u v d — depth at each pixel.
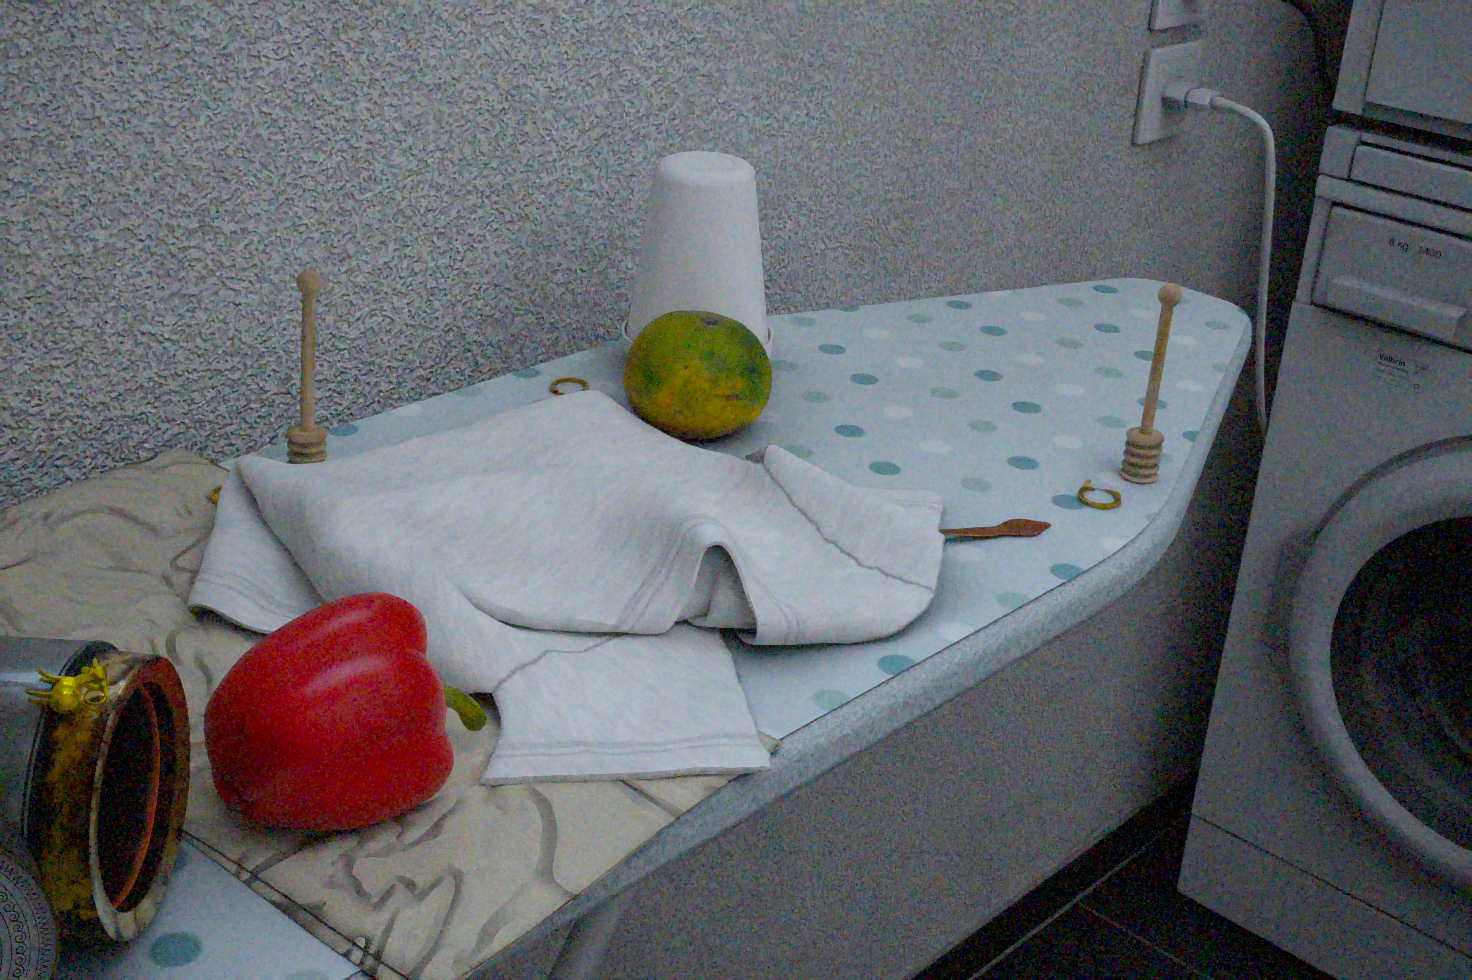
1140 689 1.978
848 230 1.321
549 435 0.928
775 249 1.269
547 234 1.106
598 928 1.029
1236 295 1.817
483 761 0.695
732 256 1.012
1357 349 1.677
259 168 0.942
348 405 1.039
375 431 0.968
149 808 0.620
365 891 0.621
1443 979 1.807
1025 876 1.929
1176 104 1.556
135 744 0.620
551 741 0.701
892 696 0.765
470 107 1.029
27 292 0.872
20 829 0.537
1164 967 1.928
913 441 0.993
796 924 1.612
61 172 0.863
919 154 1.352
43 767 0.541
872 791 1.629
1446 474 1.605
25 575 0.806
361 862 0.635
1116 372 1.102
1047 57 1.431
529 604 0.773
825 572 0.841
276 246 0.966
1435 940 1.803
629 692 0.738
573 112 1.087
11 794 0.537
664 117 1.144
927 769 1.690
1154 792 2.107
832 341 1.124
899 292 1.395
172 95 0.892
